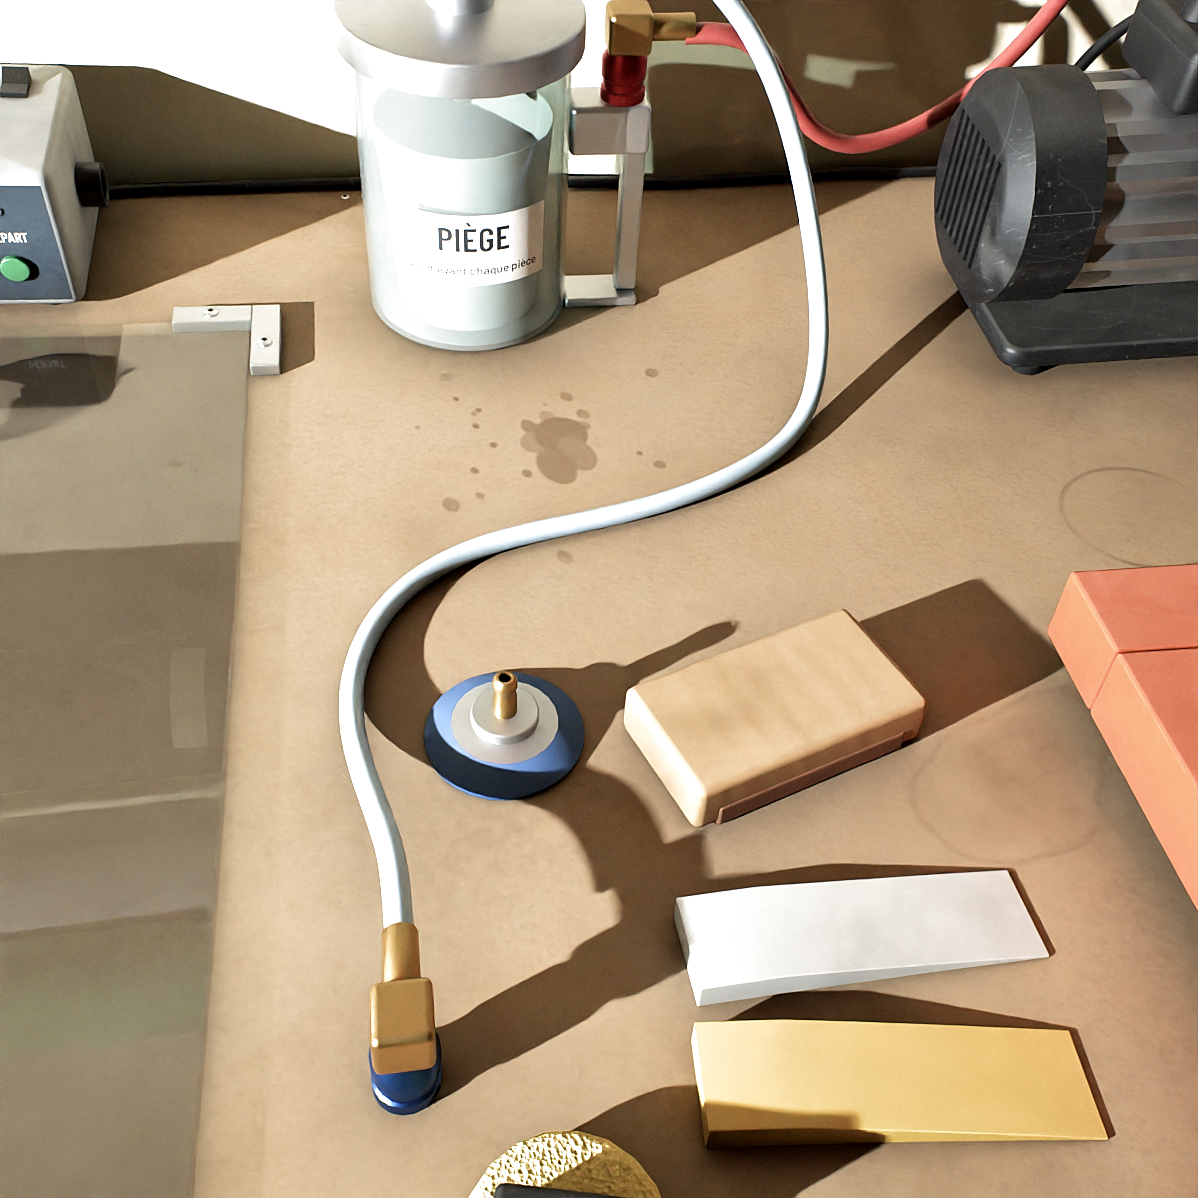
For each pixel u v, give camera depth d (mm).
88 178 770
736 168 921
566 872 527
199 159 869
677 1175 451
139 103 841
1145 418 743
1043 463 714
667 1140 458
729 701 557
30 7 798
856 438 723
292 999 487
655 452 708
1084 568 659
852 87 894
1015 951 510
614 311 797
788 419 732
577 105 716
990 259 720
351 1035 479
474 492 680
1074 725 591
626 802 551
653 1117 463
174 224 838
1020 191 694
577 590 634
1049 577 654
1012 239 705
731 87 882
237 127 858
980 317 780
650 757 557
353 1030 480
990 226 715
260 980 492
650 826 543
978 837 548
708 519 673
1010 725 589
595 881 525
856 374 763
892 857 539
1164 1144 468
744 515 676
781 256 845
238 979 492
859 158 929
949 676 607
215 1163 449
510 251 720
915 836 546
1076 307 780
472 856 530
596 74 864
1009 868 538
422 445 704
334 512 665
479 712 560
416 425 715
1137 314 776
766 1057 467
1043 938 518
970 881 530
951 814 555
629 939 508
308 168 881
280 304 785
